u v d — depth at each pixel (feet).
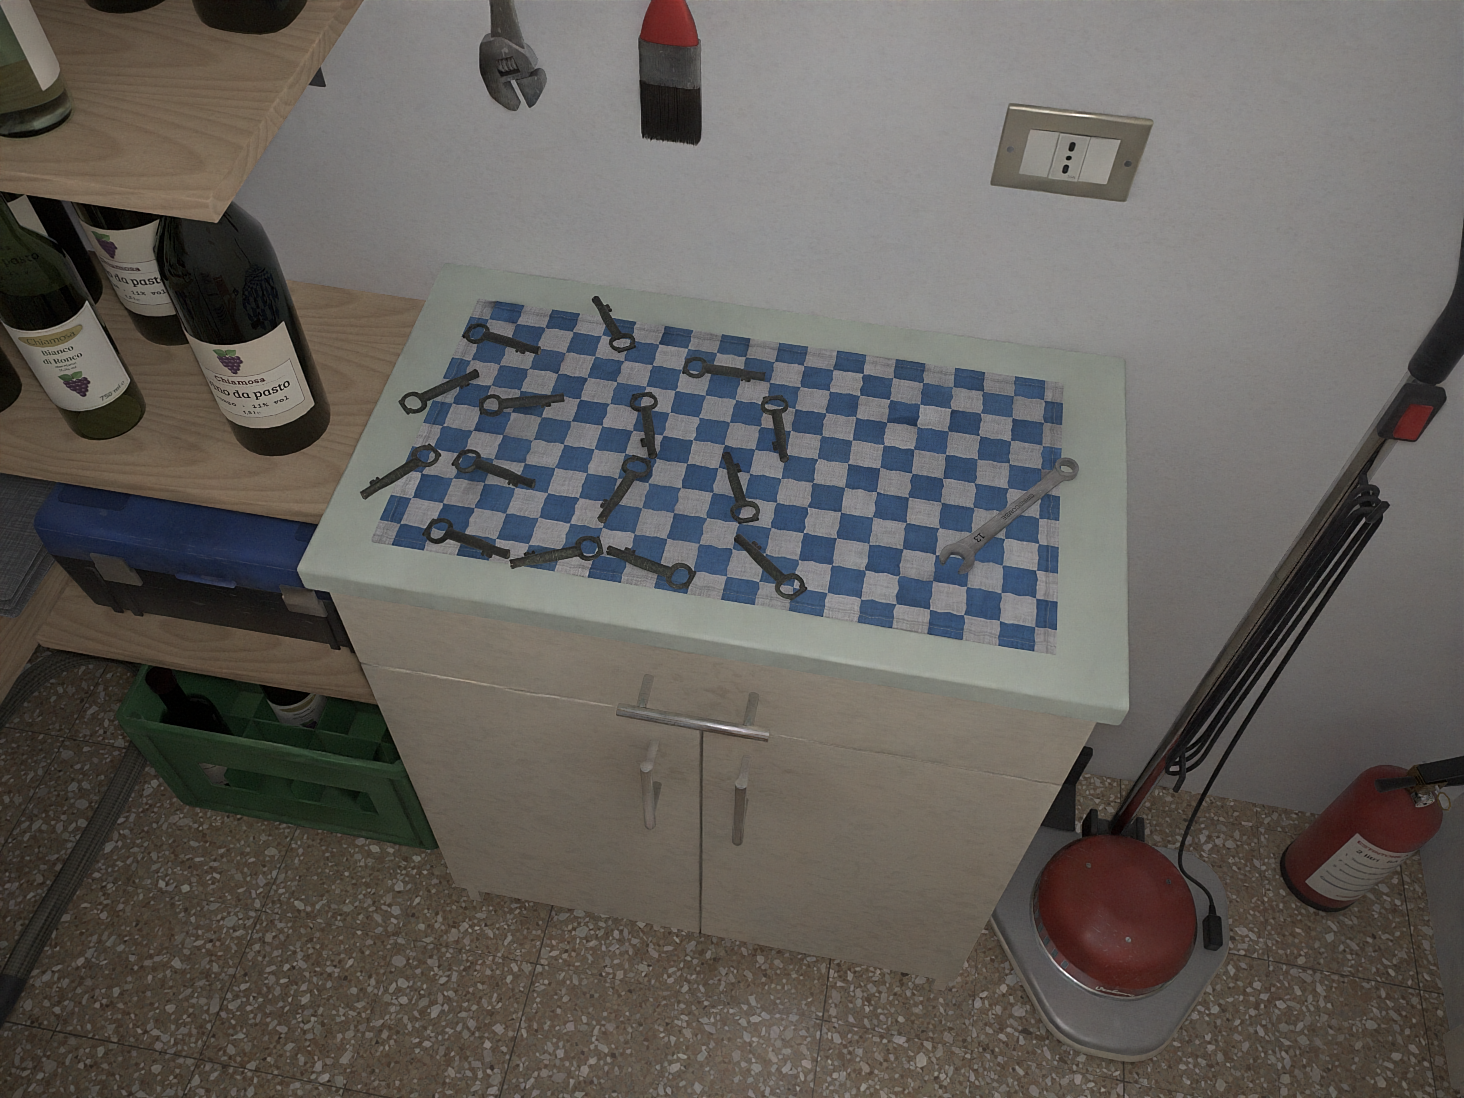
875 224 3.745
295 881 5.796
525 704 3.911
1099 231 3.618
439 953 5.608
